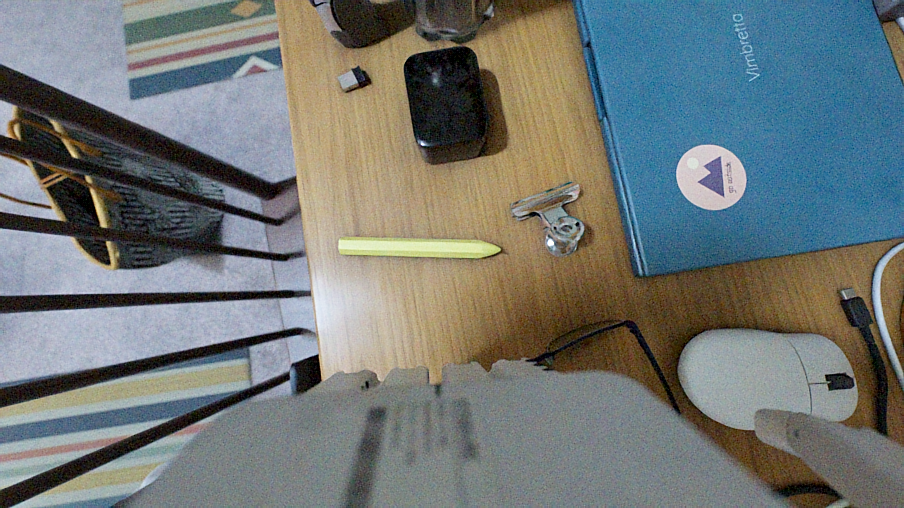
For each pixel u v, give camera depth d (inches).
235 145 41.70
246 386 37.50
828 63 9.24
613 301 9.29
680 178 8.90
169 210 34.30
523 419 2.07
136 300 12.31
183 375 37.86
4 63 44.25
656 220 8.77
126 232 12.62
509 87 10.26
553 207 9.29
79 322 39.18
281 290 19.94
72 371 38.42
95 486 36.49
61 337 39.00
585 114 10.07
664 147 9.04
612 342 9.14
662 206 8.82
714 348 8.03
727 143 9.01
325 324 9.43
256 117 42.15
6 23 45.09
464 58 9.08
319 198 9.94
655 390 8.94
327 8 9.00
